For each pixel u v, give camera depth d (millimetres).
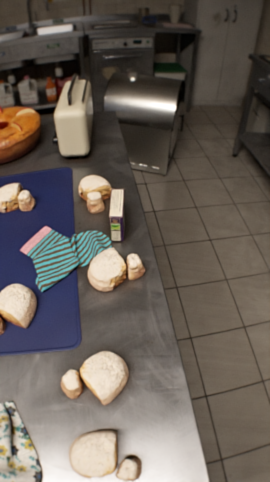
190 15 2359
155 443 372
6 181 741
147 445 370
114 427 387
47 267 553
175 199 2019
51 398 413
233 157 2372
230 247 1751
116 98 1788
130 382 431
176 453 361
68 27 2384
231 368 1289
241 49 2516
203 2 2115
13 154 775
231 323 1438
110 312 508
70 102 682
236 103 3041
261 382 1236
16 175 756
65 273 546
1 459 328
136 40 2230
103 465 319
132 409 405
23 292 485
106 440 342
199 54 2547
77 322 494
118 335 481
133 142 2008
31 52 2167
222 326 1429
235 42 2453
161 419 394
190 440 373
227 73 2735
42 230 623
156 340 475
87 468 318
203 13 2203
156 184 2122
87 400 413
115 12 2461
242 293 1547
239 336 1391
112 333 484
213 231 1833
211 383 1249
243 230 1840
